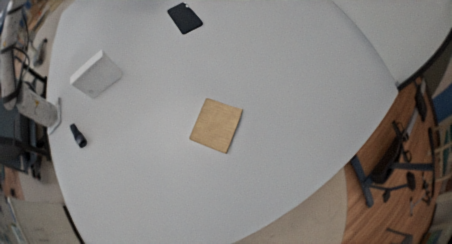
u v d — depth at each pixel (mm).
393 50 388
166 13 556
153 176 398
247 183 386
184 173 399
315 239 867
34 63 1426
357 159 965
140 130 434
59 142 432
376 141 1040
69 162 410
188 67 480
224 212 367
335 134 405
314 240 865
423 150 897
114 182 393
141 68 490
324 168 382
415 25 212
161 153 415
